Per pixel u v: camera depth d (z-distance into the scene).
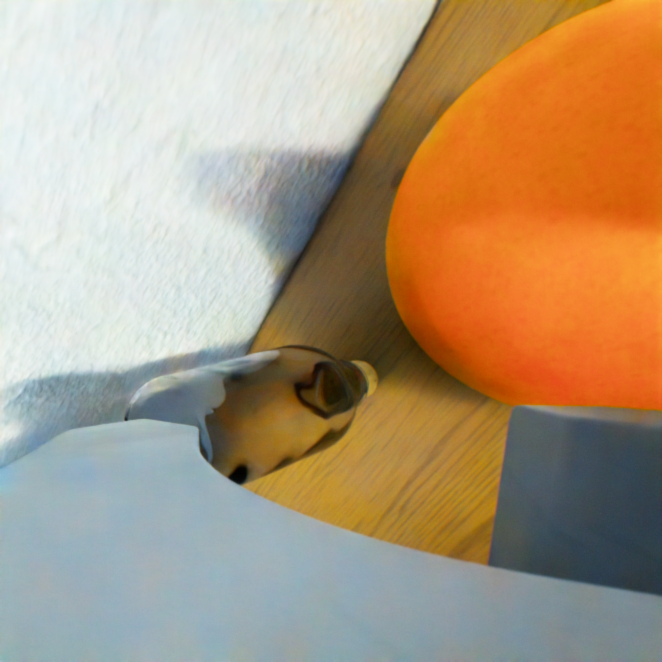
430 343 0.161
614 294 0.120
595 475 0.074
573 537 0.079
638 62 0.115
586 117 0.118
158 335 0.232
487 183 0.131
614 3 0.130
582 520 0.077
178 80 0.157
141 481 0.059
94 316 0.204
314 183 0.219
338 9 0.169
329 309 0.236
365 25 0.179
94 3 0.131
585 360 0.130
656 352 0.122
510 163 0.127
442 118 0.153
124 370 0.236
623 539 0.072
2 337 0.187
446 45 0.185
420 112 0.195
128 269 0.197
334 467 0.252
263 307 0.260
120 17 0.137
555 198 0.121
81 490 0.058
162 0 0.139
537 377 0.140
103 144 0.158
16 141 0.144
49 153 0.151
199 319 0.240
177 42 0.149
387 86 0.203
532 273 0.127
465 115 0.141
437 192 0.143
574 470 0.077
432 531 0.226
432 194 0.144
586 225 0.118
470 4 0.178
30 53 0.131
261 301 0.256
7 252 0.165
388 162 0.207
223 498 0.052
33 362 0.203
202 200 0.193
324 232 0.230
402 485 0.231
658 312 0.118
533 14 0.168
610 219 0.116
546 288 0.126
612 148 0.115
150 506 0.052
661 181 0.111
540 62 0.129
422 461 0.223
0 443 0.225
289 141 0.196
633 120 0.113
